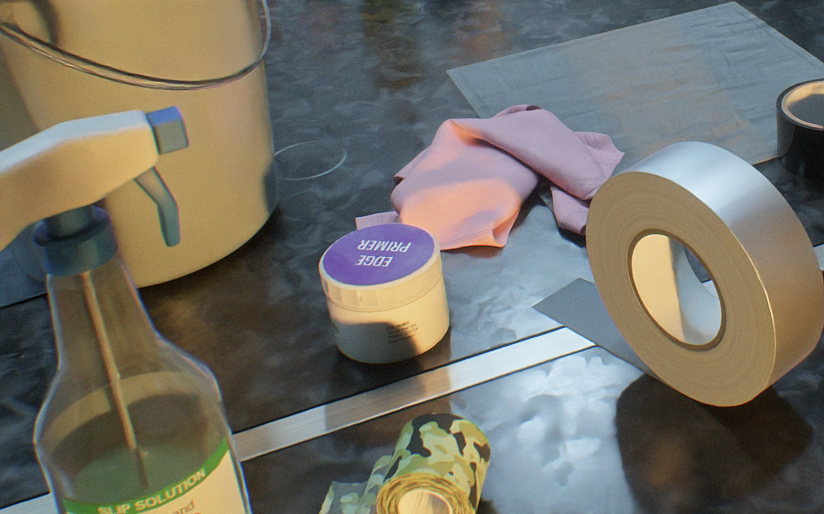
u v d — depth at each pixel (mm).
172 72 934
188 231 992
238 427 857
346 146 1196
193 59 944
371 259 904
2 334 967
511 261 1011
